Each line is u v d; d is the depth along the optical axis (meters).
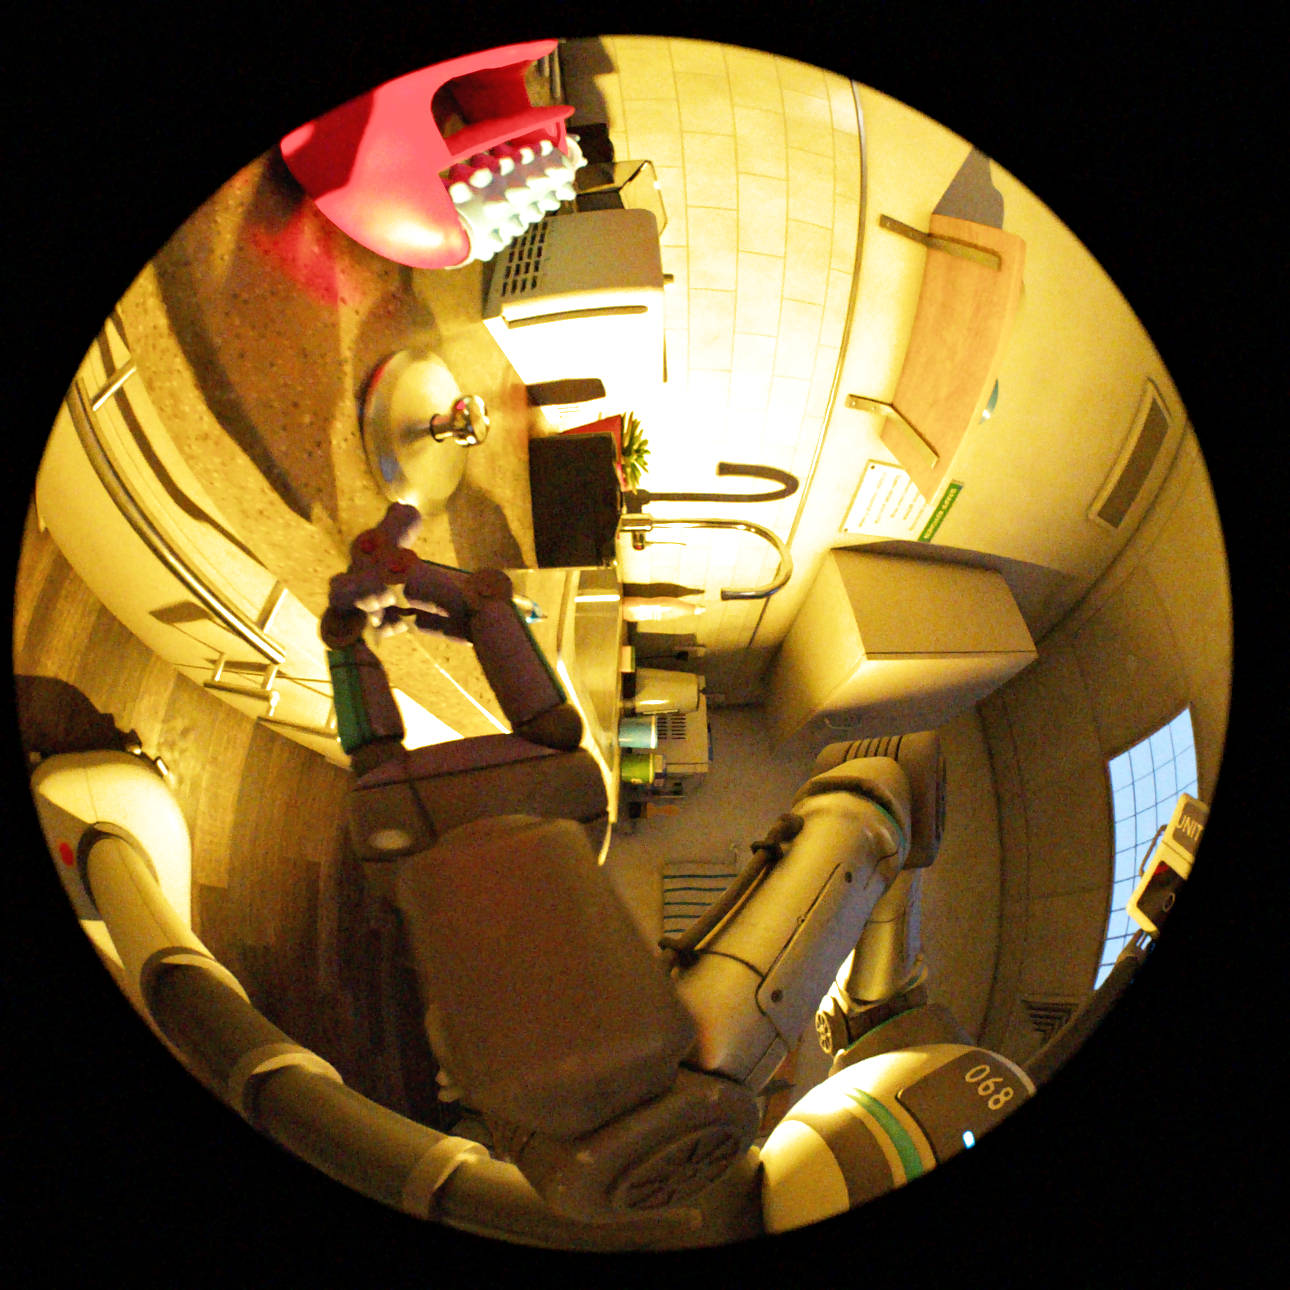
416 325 0.093
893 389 0.480
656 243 0.129
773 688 1.390
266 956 0.427
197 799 0.410
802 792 0.155
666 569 0.988
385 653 0.133
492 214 0.057
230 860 0.455
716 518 0.749
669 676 1.107
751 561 0.939
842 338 0.421
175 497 0.085
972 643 0.698
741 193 0.233
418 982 1.050
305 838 0.748
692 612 1.018
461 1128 0.546
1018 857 1.005
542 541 0.263
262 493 0.061
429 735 0.399
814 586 0.993
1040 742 1.059
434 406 0.107
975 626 0.721
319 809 0.835
